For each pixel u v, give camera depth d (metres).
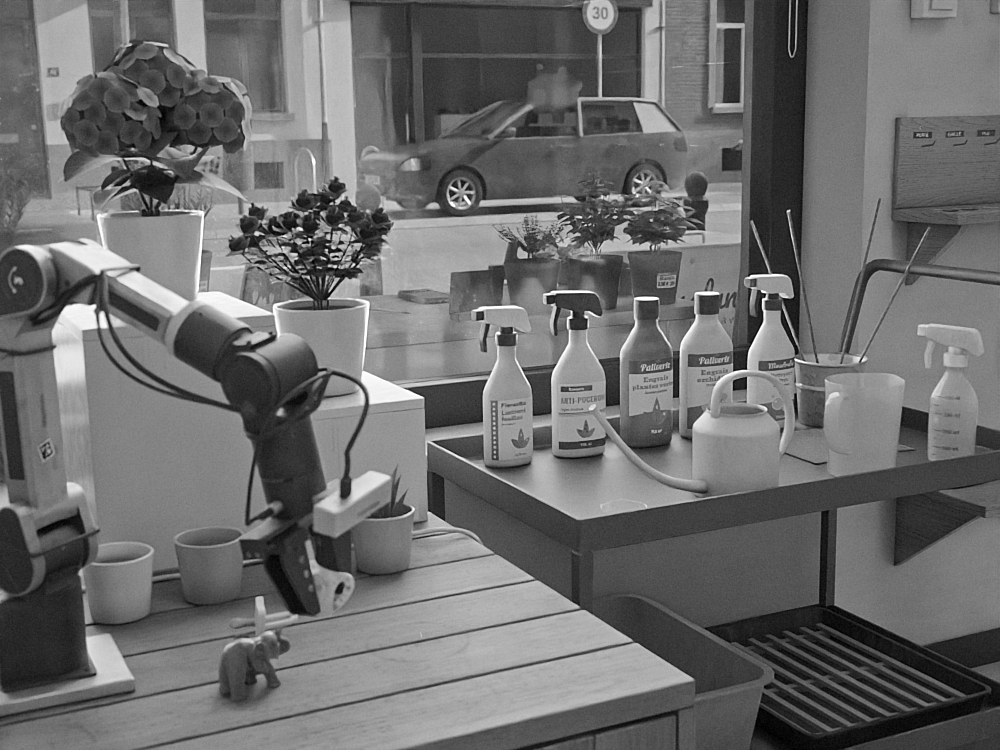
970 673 2.258
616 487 1.984
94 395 1.630
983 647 2.847
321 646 1.452
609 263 2.804
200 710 1.299
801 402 2.367
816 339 2.676
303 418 1.188
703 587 2.498
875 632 2.401
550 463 2.131
